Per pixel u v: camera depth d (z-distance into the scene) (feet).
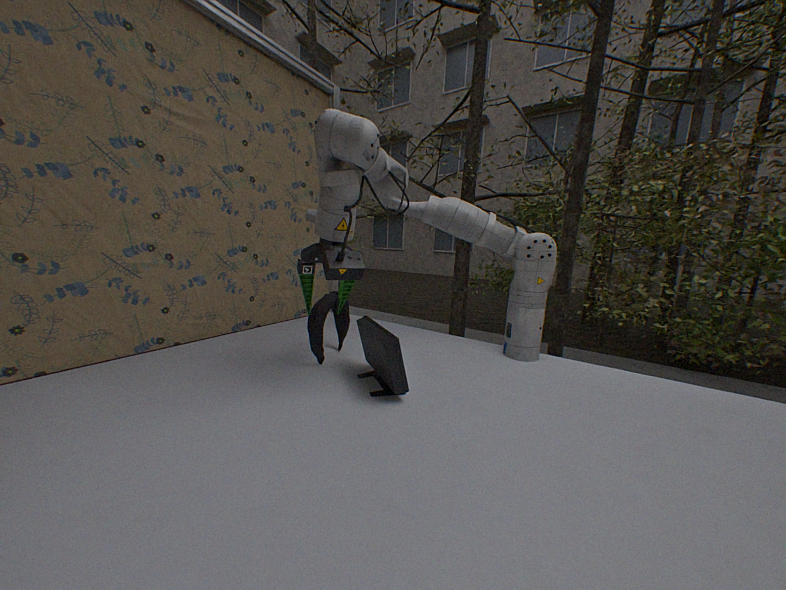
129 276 2.180
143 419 1.477
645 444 1.447
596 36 6.220
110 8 1.923
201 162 2.484
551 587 0.810
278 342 2.695
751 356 10.816
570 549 0.916
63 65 1.787
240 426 1.454
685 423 1.647
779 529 1.016
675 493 1.153
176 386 1.819
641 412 1.744
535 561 0.876
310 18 14.393
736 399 1.959
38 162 1.754
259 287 3.091
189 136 2.387
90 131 1.918
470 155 10.586
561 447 1.398
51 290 1.863
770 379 8.756
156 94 2.177
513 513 1.034
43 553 0.842
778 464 1.344
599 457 1.340
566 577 0.837
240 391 1.791
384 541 0.917
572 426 1.573
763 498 1.146
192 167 2.433
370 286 25.239
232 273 2.829
